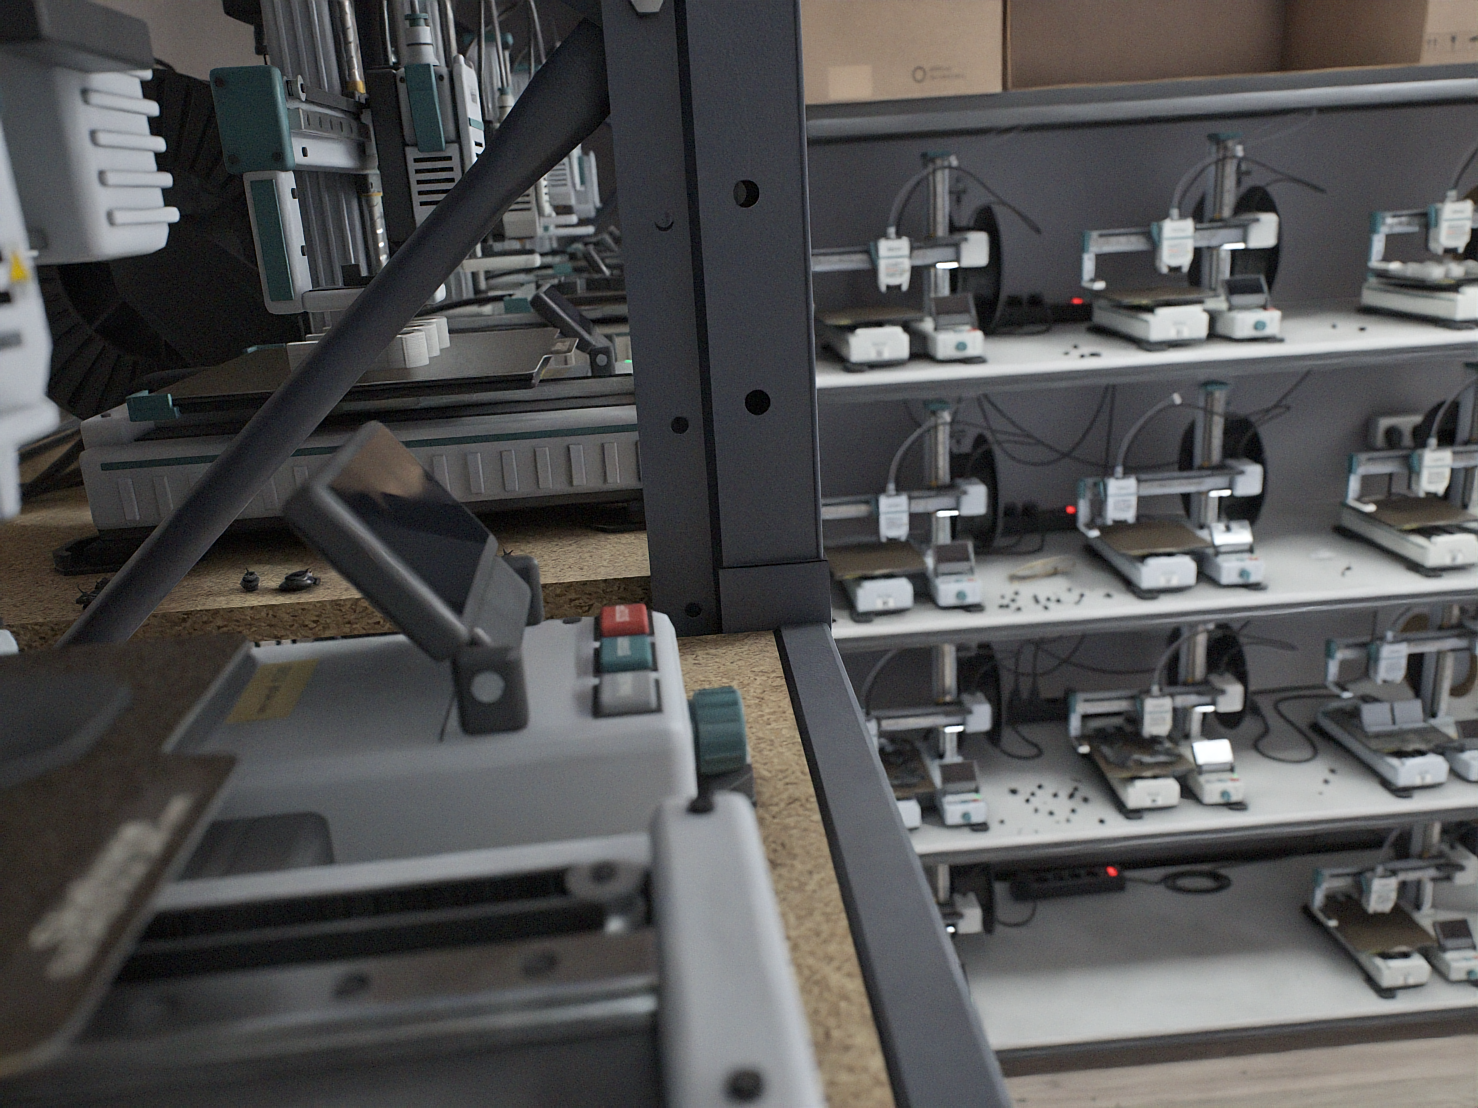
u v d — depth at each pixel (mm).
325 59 727
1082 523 2434
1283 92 2006
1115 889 3040
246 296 810
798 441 460
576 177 1377
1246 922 2890
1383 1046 2620
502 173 452
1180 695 2555
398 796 268
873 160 2696
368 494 271
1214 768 2478
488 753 268
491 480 623
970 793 2471
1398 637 2550
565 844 212
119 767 183
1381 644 2491
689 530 475
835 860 314
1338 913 2753
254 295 809
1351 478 2438
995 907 2753
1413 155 2762
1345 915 2744
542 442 619
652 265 444
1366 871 2686
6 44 241
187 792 174
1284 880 3046
